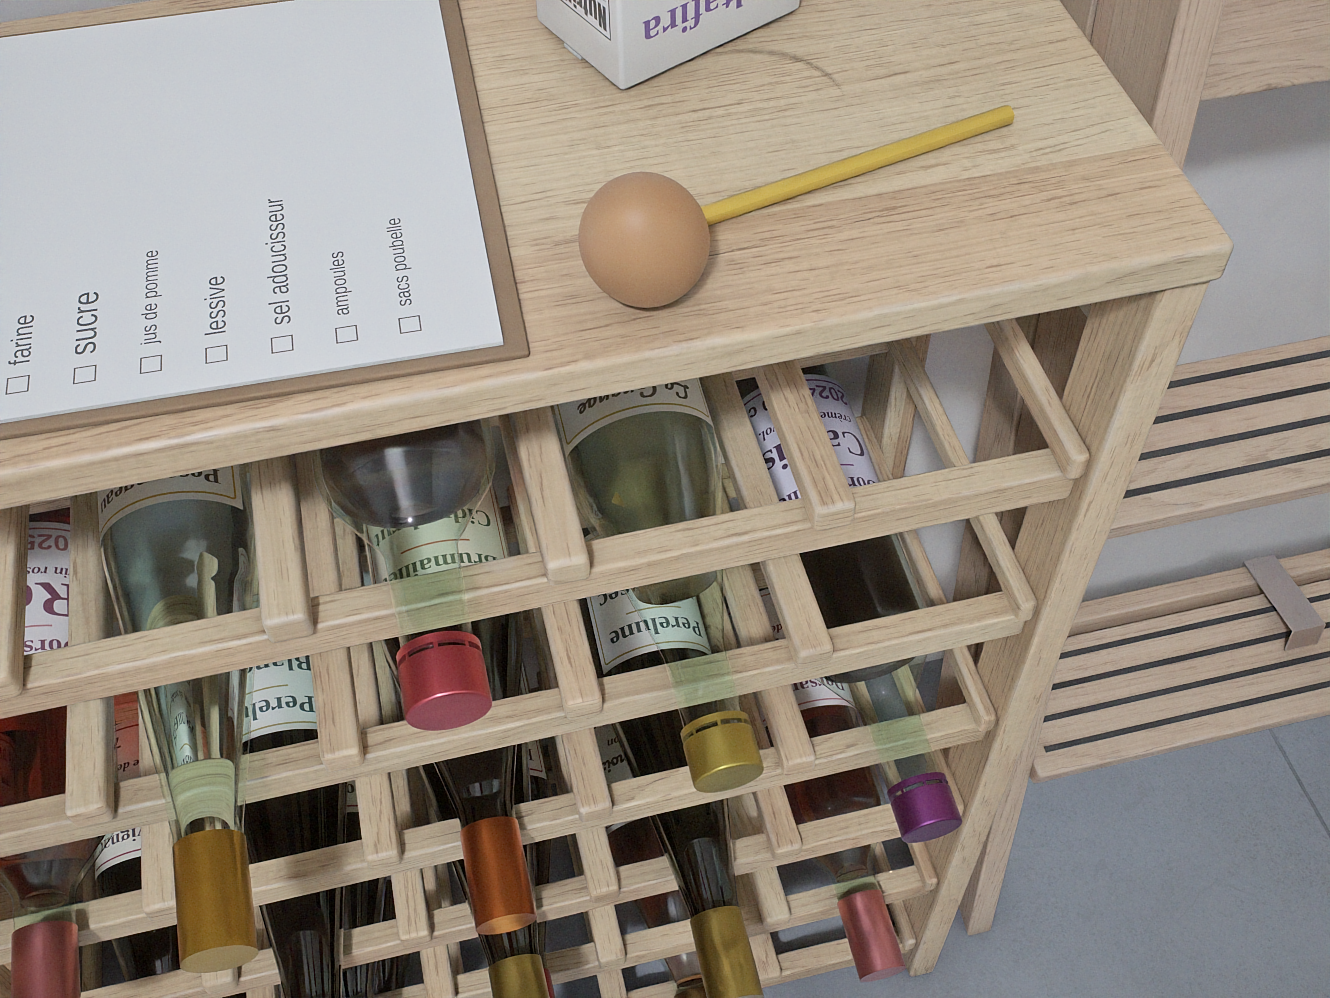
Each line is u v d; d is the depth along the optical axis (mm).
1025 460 613
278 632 555
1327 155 867
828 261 491
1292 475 789
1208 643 987
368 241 494
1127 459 593
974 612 699
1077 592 672
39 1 603
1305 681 977
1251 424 802
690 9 541
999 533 708
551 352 467
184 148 527
